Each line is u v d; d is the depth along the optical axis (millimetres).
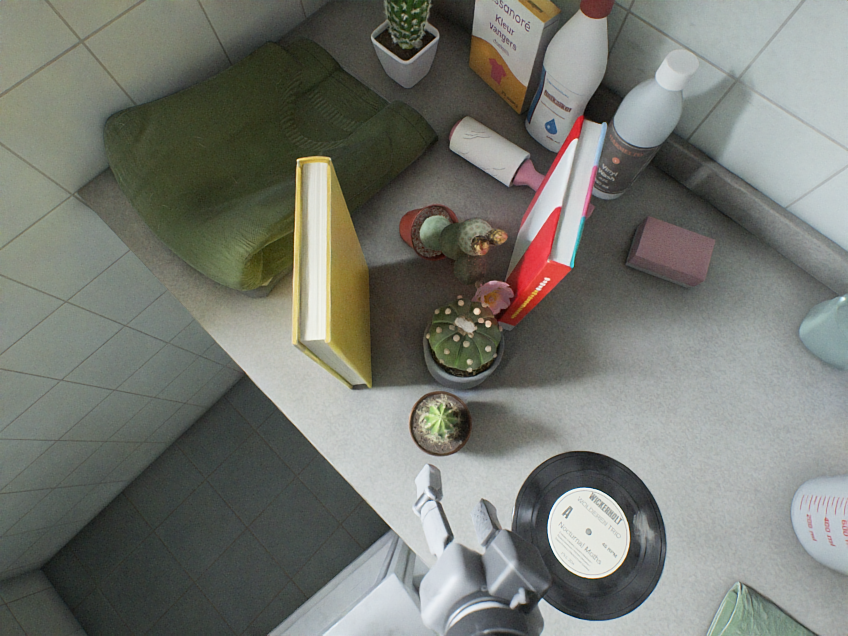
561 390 542
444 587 203
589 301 575
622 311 571
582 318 569
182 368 1141
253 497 1343
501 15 567
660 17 503
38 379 804
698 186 608
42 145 554
